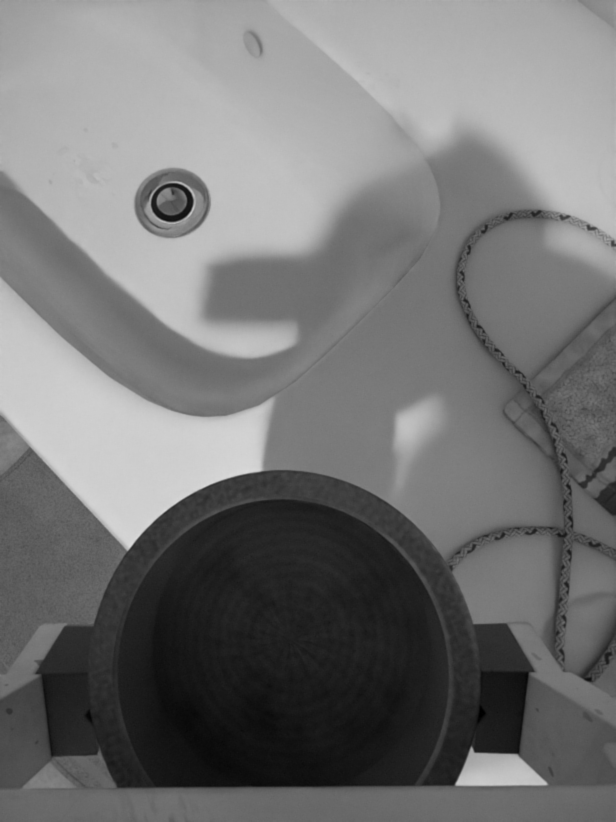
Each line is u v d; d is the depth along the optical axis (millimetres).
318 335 474
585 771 95
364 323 352
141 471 335
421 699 116
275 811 67
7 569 1144
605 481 329
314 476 104
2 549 1151
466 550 321
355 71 385
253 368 476
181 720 120
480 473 334
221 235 507
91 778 1069
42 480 1172
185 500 105
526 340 349
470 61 384
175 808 67
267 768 118
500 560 325
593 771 94
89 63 532
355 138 429
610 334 345
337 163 467
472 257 359
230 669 122
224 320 490
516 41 387
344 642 121
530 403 337
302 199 506
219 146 520
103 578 1139
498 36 388
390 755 113
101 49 533
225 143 519
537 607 320
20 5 497
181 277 499
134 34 527
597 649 316
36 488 1170
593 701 95
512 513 330
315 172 493
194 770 111
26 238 496
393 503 331
